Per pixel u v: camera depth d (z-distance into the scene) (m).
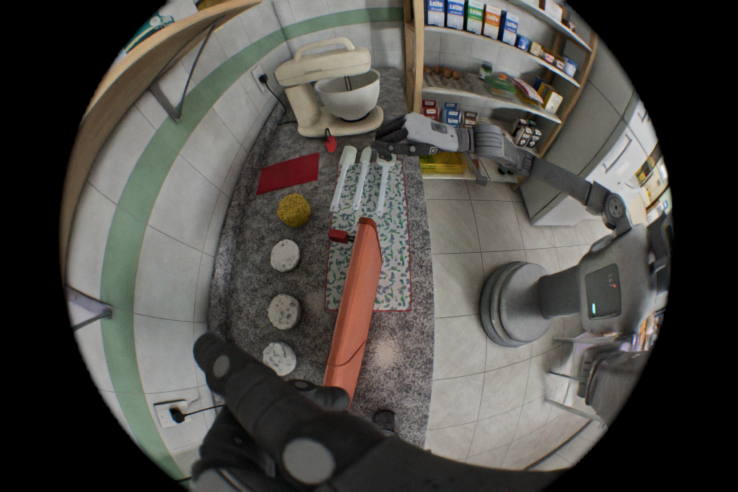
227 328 0.451
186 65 0.198
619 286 0.182
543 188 1.052
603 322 0.229
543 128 0.875
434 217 1.435
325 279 0.473
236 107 0.481
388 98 0.717
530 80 0.668
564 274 0.655
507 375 0.924
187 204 0.357
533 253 1.212
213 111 0.382
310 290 0.467
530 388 0.815
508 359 0.972
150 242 0.239
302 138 0.678
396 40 0.690
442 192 1.502
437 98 1.061
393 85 0.763
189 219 0.367
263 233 0.545
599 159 0.416
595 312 0.283
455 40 0.615
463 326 1.132
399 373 0.372
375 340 0.408
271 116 0.686
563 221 1.114
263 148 0.668
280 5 0.392
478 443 0.715
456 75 0.724
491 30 0.348
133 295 0.172
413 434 0.300
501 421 0.761
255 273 0.502
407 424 0.316
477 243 1.319
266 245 0.529
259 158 0.651
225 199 0.510
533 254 1.209
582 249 1.103
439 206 1.462
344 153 0.598
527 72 0.622
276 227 0.545
